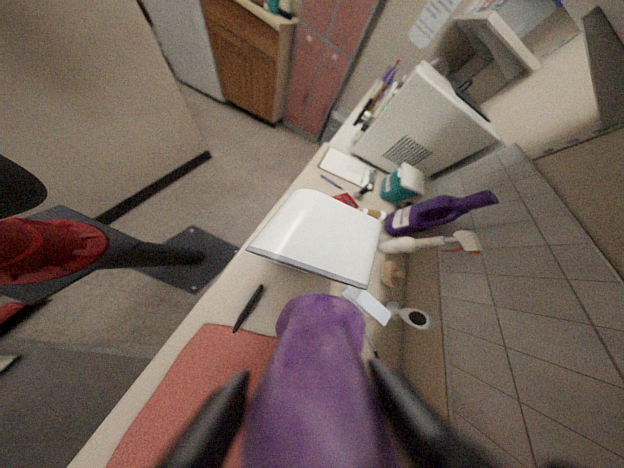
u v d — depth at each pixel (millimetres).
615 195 262
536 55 589
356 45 1123
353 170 628
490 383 258
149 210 1021
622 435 168
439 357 324
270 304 319
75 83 537
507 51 558
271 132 1802
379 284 450
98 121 638
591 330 213
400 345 397
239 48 1178
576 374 205
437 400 292
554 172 348
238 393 57
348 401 54
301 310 117
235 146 1514
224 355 259
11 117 472
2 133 475
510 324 275
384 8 1066
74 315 733
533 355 239
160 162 979
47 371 648
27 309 674
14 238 241
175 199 1110
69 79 522
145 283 872
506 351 262
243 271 325
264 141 1698
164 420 210
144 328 802
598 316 214
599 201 273
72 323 721
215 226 1141
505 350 264
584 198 289
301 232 162
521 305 277
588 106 363
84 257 328
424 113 465
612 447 169
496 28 480
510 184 404
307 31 1124
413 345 377
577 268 249
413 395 51
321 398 54
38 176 584
